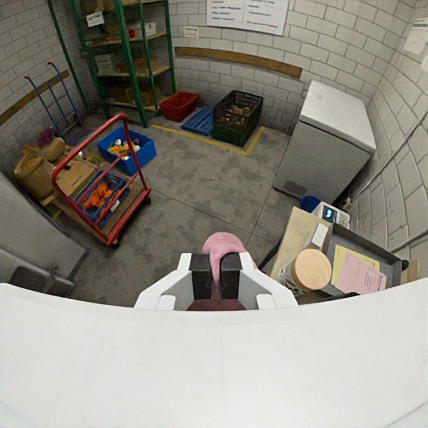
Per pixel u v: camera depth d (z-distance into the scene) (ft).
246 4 3.898
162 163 6.565
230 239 0.620
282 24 4.082
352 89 4.764
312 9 3.270
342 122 3.663
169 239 5.142
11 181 5.006
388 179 2.986
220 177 6.267
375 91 4.324
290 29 4.148
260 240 5.184
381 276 1.722
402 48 2.500
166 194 5.884
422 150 2.002
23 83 4.471
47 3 3.040
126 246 4.997
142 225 5.331
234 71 6.332
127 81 8.312
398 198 2.515
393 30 2.457
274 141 7.370
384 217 2.815
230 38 5.220
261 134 7.573
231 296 0.284
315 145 4.106
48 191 5.093
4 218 2.250
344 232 1.940
